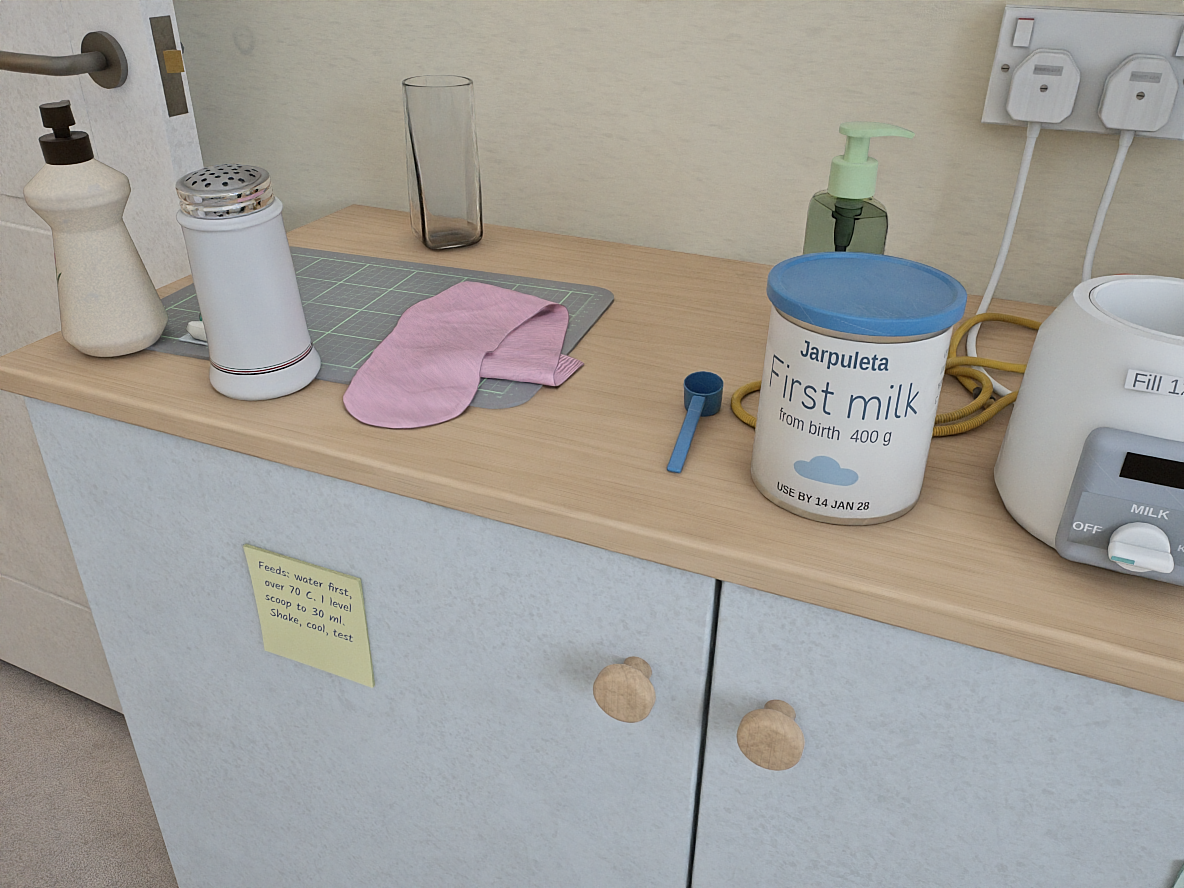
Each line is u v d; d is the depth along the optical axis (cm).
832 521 53.4
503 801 71.5
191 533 71.8
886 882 59.5
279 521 67.0
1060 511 50.2
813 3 81.6
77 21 92.1
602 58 91.0
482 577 61.4
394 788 76.5
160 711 85.9
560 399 66.4
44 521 137.4
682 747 61.2
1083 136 78.1
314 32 102.0
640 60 89.6
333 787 80.1
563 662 62.0
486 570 61.0
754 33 84.6
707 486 56.9
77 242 66.8
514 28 93.1
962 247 85.8
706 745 60.4
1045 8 73.4
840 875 60.8
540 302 77.5
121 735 151.0
